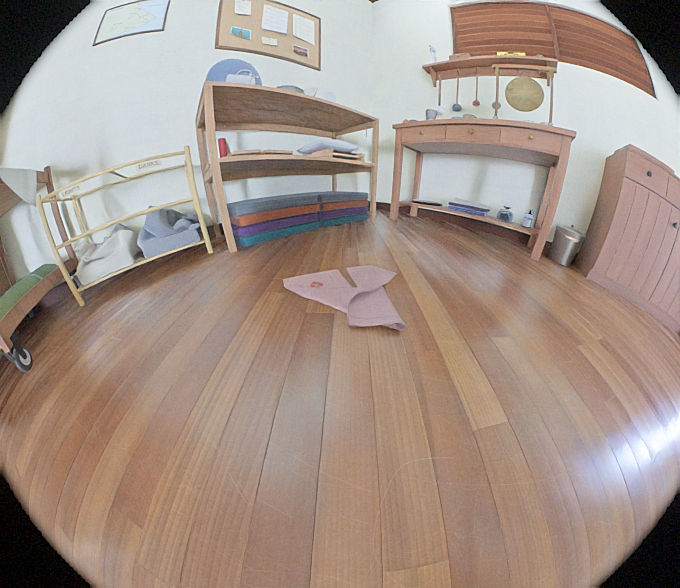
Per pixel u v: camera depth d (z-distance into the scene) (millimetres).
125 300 482
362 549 101
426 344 360
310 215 1103
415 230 1210
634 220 325
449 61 776
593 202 640
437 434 211
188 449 173
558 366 266
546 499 93
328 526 124
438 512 127
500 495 123
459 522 111
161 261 819
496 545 73
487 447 181
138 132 537
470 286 562
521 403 224
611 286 553
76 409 138
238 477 159
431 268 676
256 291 534
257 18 492
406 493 152
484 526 98
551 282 607
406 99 1289
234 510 124
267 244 935
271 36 646
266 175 1223
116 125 416
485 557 65
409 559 86
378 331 396
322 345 362
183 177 863
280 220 986
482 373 288
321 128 1279
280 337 378
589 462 98
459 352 336
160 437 174
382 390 279
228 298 501
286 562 84
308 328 403
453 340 365
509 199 1125
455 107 1006
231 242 830
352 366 320
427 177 1557
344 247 864
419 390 274
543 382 246
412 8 627
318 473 176
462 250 886
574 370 247
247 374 296
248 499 139
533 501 99
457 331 387
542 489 107
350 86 1275
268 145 1144
